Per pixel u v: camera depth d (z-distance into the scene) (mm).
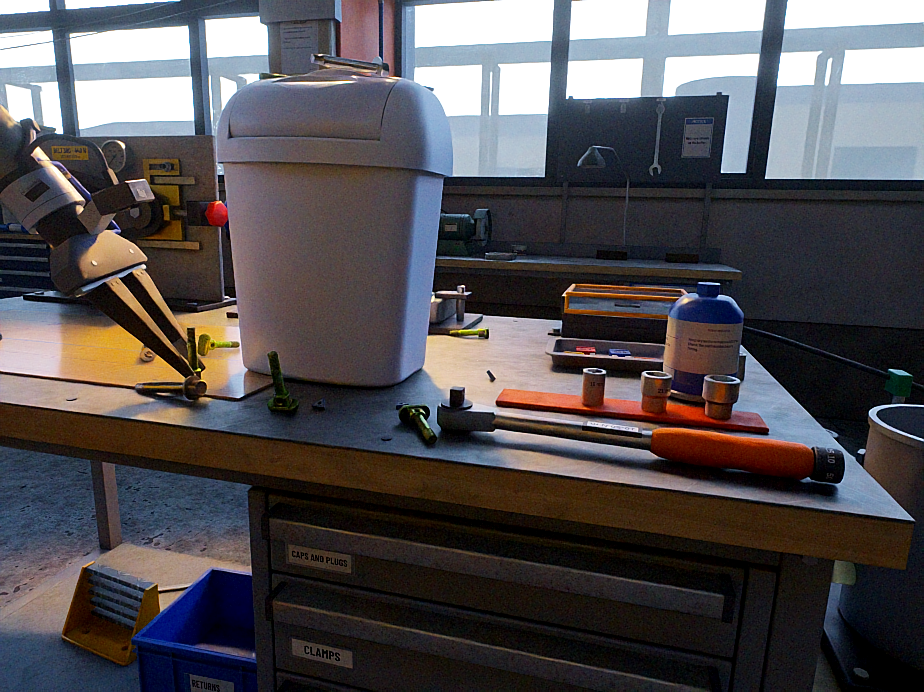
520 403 651
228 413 608
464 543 536
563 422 539
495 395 695
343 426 579
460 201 3760
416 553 537
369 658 611
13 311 1156
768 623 497
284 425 578
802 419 637
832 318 3345
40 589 1430
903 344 3279
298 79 695
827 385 3419
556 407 641
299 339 705
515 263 3005
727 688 518
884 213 3182
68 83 4346
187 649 1053
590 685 518
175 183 1249
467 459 507
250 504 612
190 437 571
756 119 3259
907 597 729
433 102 696
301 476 547
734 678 514
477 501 505
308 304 690
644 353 906
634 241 3537
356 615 572
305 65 2992
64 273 581
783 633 500
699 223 3426
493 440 553
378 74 696
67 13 4208
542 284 3729
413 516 568
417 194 672
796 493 459
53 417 612
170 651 1060
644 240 3522
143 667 1091
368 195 651
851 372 3374
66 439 613
